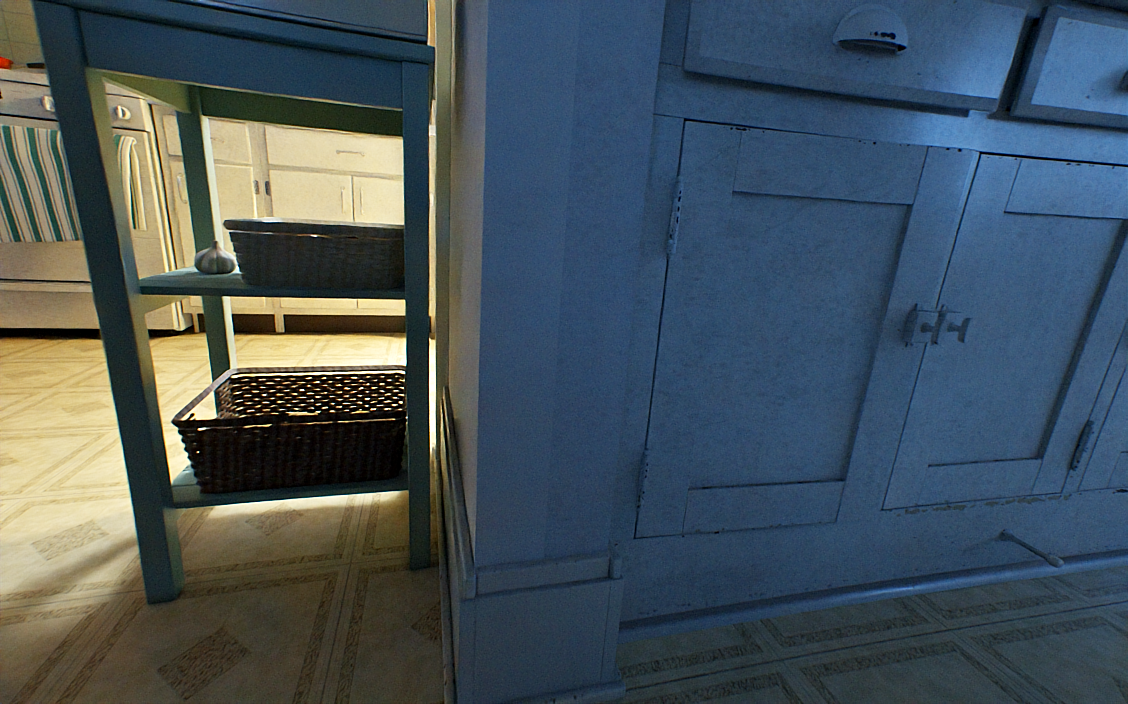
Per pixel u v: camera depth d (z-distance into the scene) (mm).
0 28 2108
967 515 842
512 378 499
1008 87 635
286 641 668
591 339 510
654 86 458
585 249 483
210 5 565
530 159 447
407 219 668
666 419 636
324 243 698
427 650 666
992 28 578
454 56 845
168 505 703
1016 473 844
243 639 668
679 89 530
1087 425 849
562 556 573
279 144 1932
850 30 521
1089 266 766
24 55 2146
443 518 923
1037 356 792
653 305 589
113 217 588
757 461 693
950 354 734
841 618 771
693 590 730
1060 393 828
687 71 527
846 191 601
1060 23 602
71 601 719
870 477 732
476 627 547
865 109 592
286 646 661
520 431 517
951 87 585
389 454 802
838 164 590
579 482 552
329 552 840
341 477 792
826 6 521
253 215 1973
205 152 829
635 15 438
